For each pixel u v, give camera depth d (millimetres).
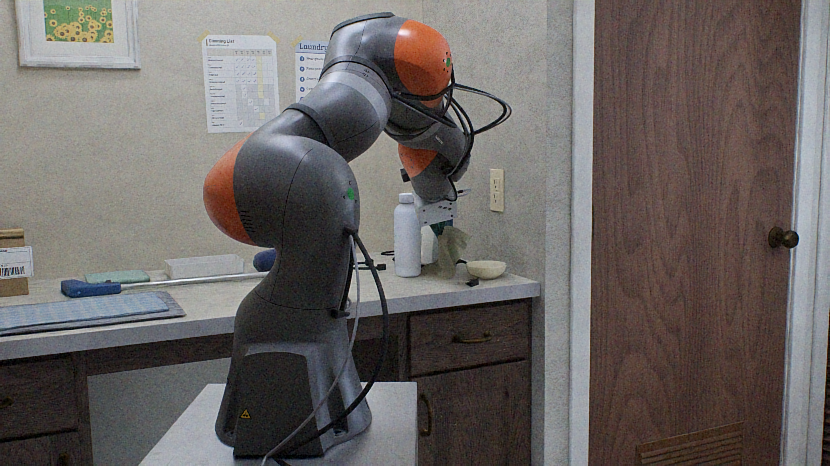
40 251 2096
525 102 1964
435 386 1881
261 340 1112
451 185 1768
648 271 2072
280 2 2286
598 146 1960
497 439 1977
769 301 2271
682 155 2075
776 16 2158
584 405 2013
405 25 1385
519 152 2006
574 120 1905
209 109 2235
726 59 2101
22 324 1547
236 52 2249
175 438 1151
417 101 1465
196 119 2225
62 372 1531
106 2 2088
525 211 1999
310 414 1067
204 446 1119
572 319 1969
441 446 1913
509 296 1922
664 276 2096
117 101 2134
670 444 2168
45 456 1536
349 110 1233
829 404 2409
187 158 2227
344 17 2371
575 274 1955
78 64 2067
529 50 1932
